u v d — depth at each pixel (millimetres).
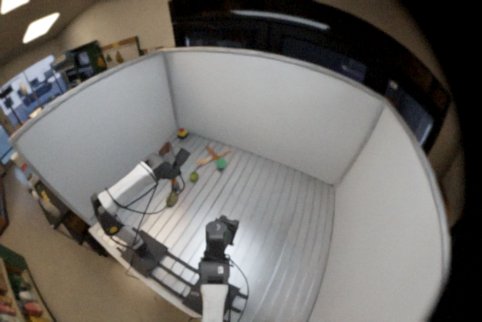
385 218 307
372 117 473
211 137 1327
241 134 1136
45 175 637
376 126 466
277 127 928
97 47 2539
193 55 876
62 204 1144
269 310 563
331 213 797
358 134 592
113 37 2240
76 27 2318
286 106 797
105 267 1591
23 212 2211
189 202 993
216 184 1055
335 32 383
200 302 611
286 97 760
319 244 703
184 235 865
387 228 279
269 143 1047
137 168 509
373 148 489
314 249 694
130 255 792
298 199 902
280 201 915
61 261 1632
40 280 1435
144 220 947
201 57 862
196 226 891
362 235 425
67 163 731
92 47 2450
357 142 622
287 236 783
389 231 263
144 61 868
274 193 956
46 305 1216
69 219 1209
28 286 1181
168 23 1677
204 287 345
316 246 701
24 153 508
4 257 1148
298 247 724
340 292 388
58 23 1889
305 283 598
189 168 1167
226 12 632
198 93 1083
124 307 1305
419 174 155
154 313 1264
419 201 142
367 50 314
